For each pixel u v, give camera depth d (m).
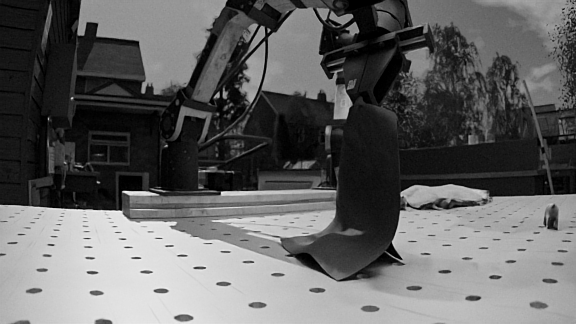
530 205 0.631
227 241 0.420
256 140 1.960
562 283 0.165
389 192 0.300
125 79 14.965
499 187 2.114
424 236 0.427
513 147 2.016
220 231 0.496
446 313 0.170
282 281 0.259
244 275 0.273
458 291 0.203
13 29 1.379
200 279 0.254
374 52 0.379
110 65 15.001
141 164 10.917
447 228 0.475
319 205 0.847
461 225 0.496
